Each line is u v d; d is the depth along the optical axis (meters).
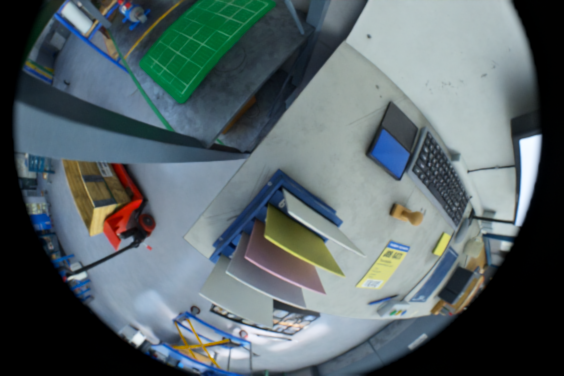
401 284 0.202
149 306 0.649
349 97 0.308
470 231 0.211
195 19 0.344
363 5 0.244
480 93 0.125
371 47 0.294
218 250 0.189
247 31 0.337
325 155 0.283
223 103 0.299
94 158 0.067
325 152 0.285
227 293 0.116
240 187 0.269
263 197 0.233
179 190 1.101
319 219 0.168
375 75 0.322
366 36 0.280
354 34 0.299
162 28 0.345
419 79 0.250
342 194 0.269
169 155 0.178
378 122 0.299
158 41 0.330
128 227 0.793
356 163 0.281
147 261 0.891
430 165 0.258
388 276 0.214
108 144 0.079
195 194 1.102
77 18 0.221
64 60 1.507
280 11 0.354
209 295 0.098
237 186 0.269
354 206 0.264
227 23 0.338
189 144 0.223
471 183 0.223
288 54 0.325
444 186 0.246
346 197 0.267
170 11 0.362
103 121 0.074
